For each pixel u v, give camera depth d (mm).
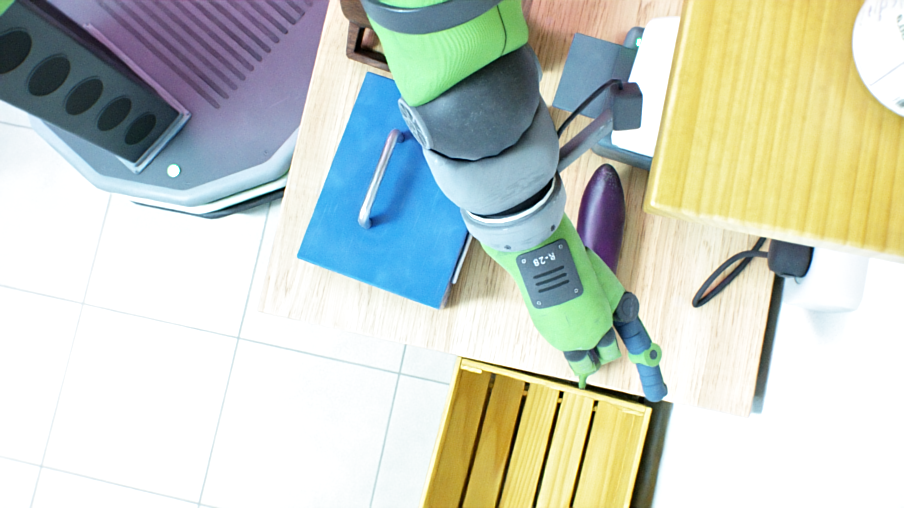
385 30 417
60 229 1776
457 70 429
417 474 1673
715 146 406
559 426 1472
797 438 775
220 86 1514
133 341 1739
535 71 474
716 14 413
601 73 864
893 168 400
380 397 1694
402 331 906
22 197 1789
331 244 847
